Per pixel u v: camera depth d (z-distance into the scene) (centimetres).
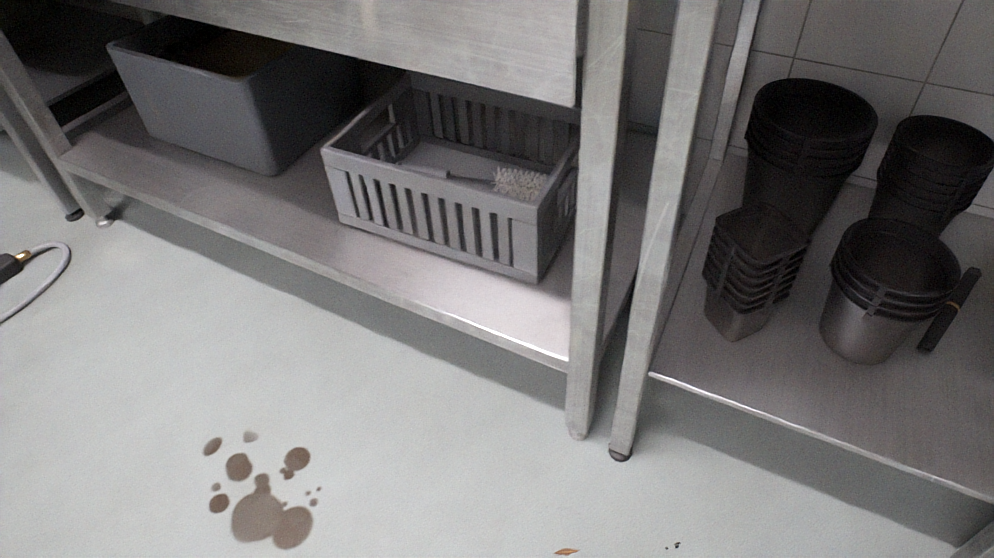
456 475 88.8
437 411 96.8
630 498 85.7
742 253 71.8
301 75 110.1
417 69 58.6
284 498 86.6
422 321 110.6
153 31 117.4
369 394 99.3
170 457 91.5
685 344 81.8
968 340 81.0
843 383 76.6
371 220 97.5
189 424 95.6
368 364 103.7
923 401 74.4
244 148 108.9
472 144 112.9
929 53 91.3
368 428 94.7
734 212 75.9
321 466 90.1
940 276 72.0
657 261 62.0
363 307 113.3
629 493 86.3
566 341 82.6
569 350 78.5
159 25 118.2
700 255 94.3
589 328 73.8
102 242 128.0
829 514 83.3
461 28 53.3
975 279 86.8
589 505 85.1
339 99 121.8
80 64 147.4
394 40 57.6
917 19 89.3
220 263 122.6
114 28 163.0
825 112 93.7
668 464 89.4
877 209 91.5
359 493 87.0
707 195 106.6
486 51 53.6
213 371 103.1
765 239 78.5
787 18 97.5
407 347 106.3
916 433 71.2
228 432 94.5
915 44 91.4
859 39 94.5
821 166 84.0
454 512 84.8
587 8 48.7
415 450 91.8
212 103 104.8
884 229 76.7
